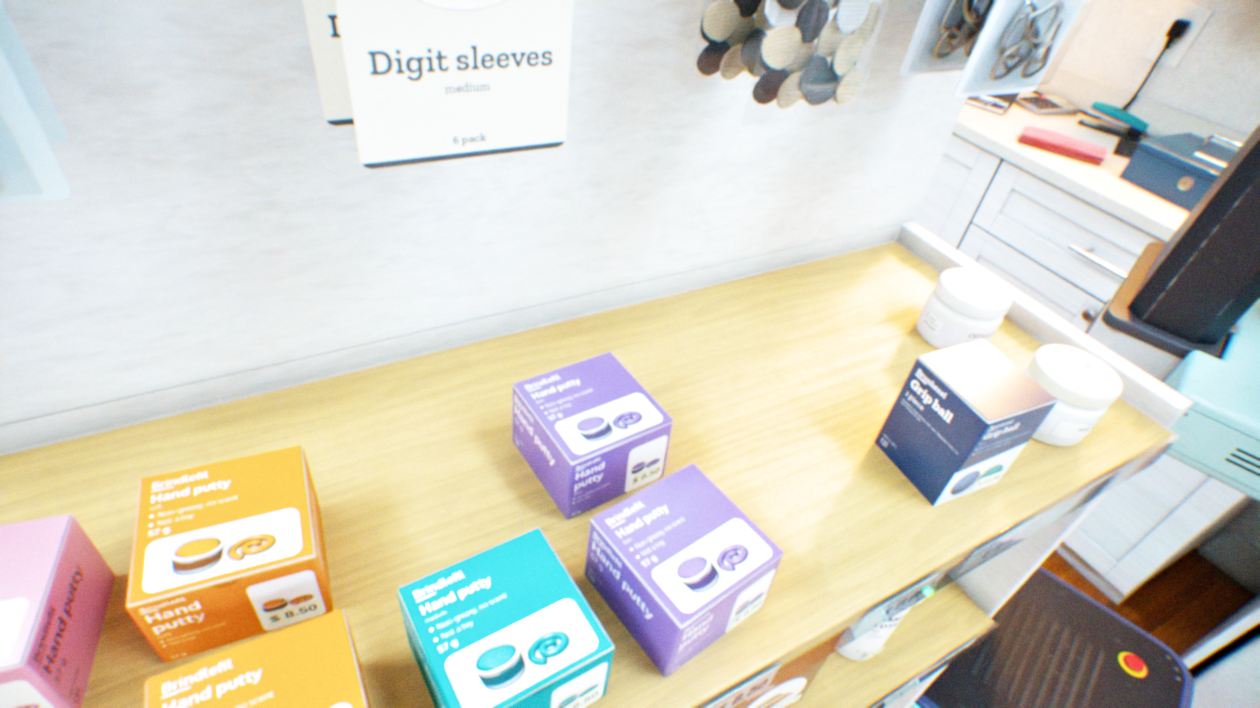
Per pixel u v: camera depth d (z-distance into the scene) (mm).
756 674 358
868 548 419
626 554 334
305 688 270
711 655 355
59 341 370
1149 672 1345
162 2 303
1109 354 576
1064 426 496
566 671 288
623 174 489
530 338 528
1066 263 1585
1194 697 1503
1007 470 485
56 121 272
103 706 304
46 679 279
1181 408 534
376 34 260
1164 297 815
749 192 565
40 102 266
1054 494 473
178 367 412
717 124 503
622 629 360
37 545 301
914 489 460
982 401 409
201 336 407
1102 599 1776
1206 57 1659
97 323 373
